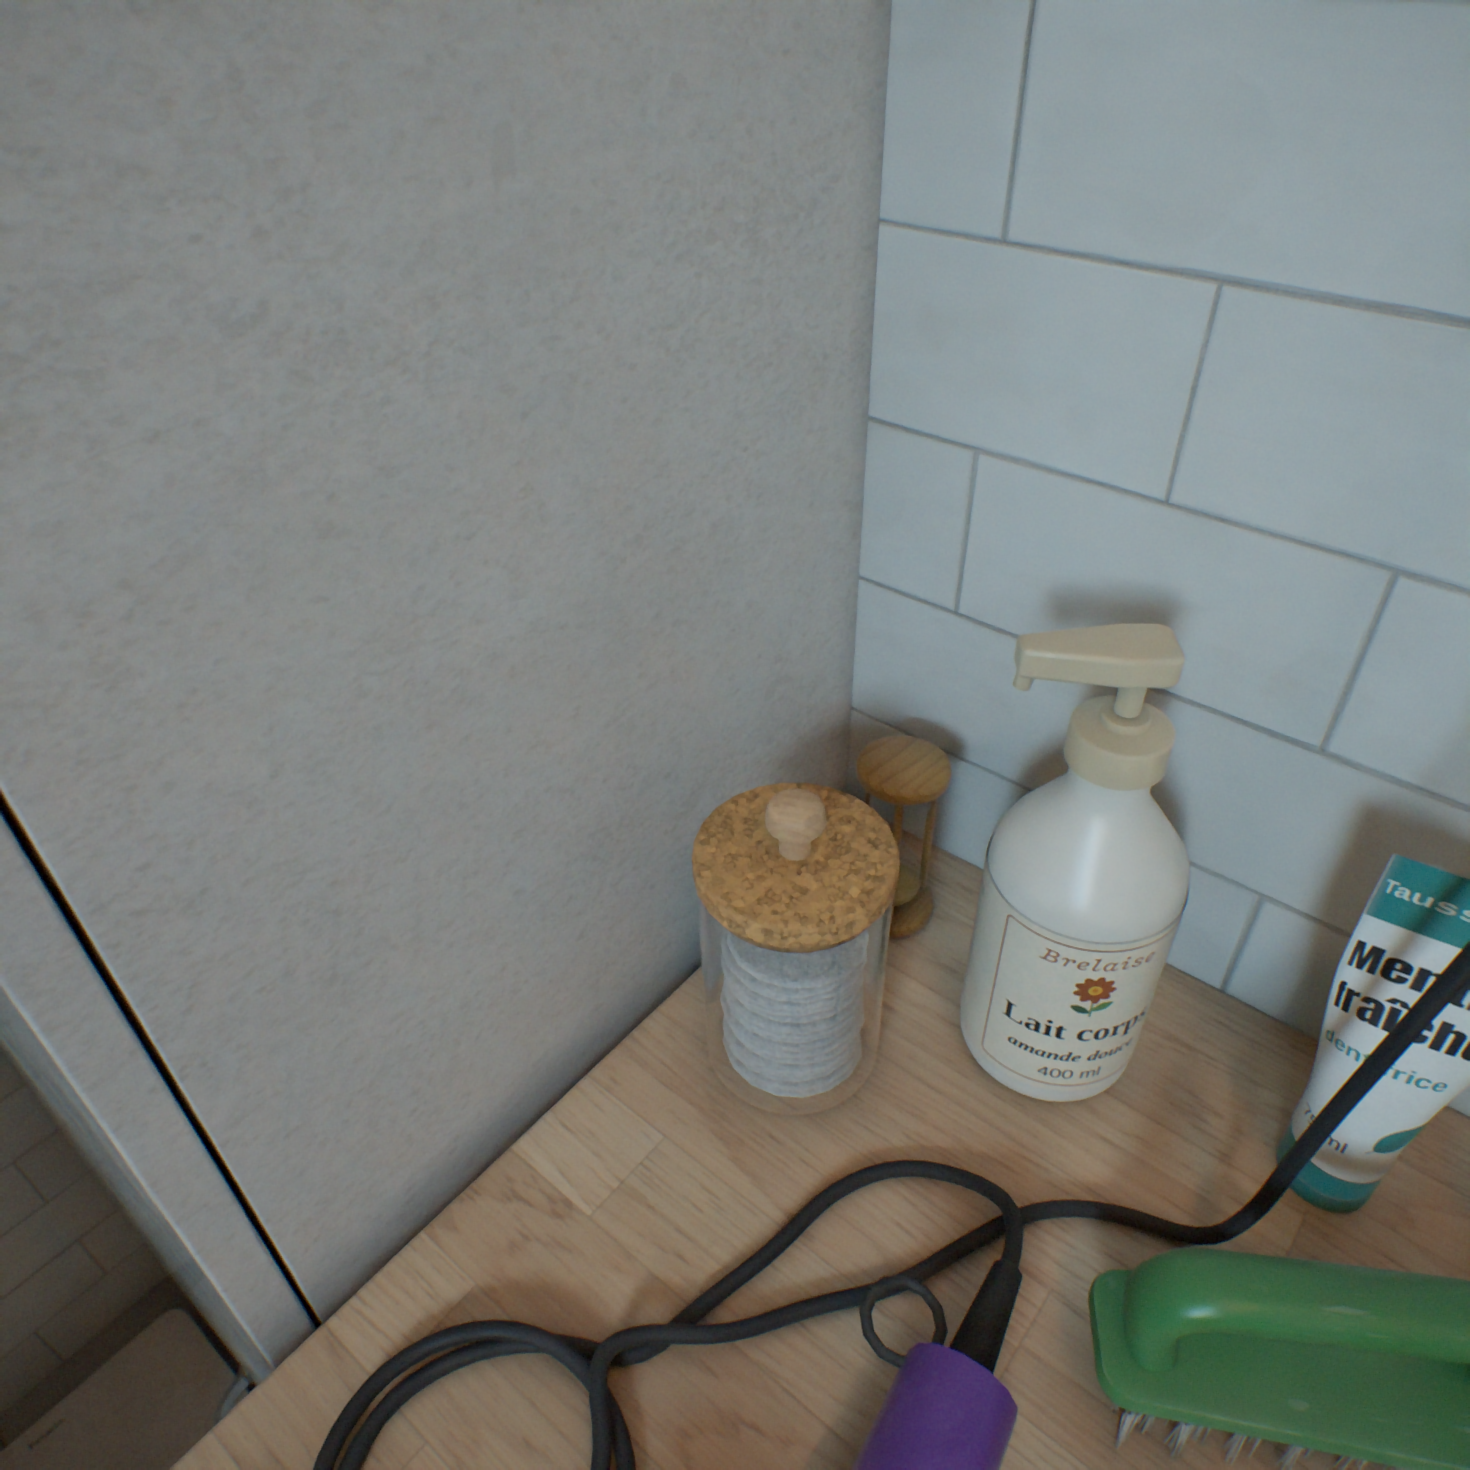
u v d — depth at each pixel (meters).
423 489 0.285
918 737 0.517
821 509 0.442
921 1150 0.418
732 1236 0.394
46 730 0.233
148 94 0.202
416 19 0.235
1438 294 0.299
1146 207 0.336
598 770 0.394
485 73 0.253
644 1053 0.455
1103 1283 0.347
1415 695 0.357
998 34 0.338
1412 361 0.311
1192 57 0.308
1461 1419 0.315
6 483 0.209
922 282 0.397
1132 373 0.364
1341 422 0.331
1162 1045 0.452
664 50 0.290
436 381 0.275
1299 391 0.334
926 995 0.475
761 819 0.397
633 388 0.331
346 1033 0.344
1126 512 0.391
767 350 0.375
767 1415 0.348
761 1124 0.428
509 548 0.317
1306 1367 0.327
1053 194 0.352
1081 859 0.363
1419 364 0.310
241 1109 0.322
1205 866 0.447
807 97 0.340
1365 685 0.366
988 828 0.518
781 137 0.338
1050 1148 0.417
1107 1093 0.435
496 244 0.273
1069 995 0.387
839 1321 0.370
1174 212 0.331
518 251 0.279
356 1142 0.370
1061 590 0.425
